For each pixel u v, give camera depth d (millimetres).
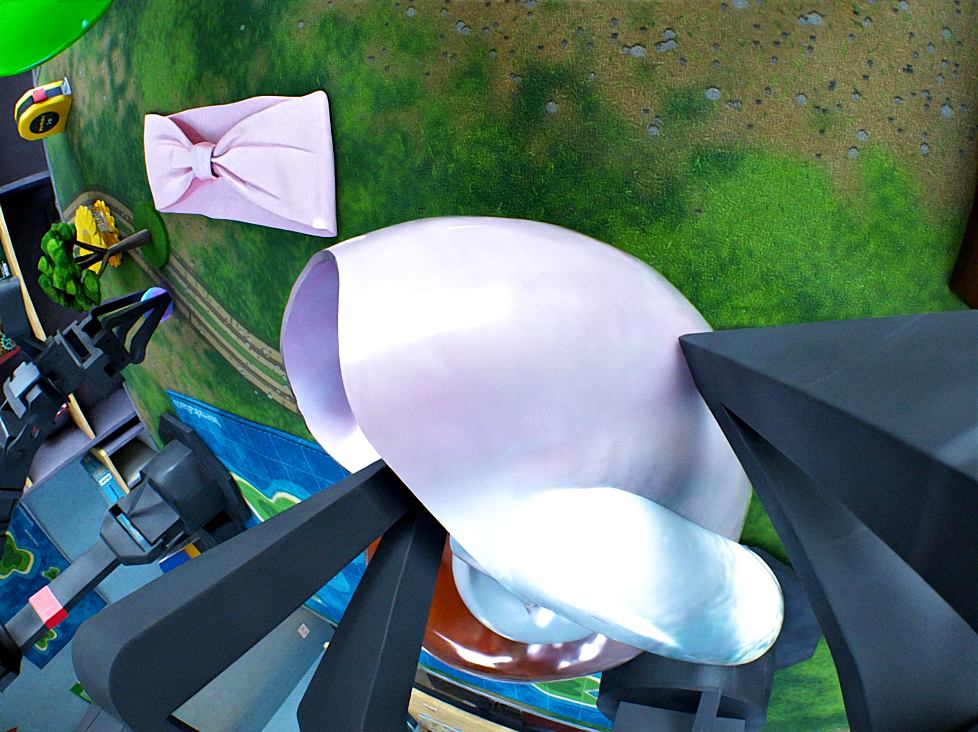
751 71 131
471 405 64
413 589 70
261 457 451
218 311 357
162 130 270
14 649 263
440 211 221
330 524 60
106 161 342
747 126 143
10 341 1123
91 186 381
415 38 178
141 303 338
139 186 331
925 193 117
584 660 104
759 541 233
